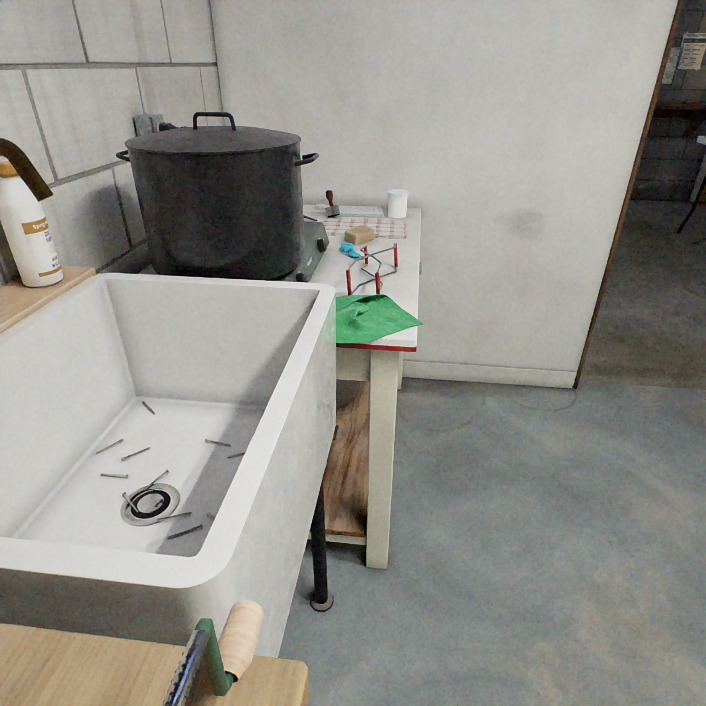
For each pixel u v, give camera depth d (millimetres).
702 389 2189
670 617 1288
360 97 1720
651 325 2720
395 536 1504
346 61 1671
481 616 1288
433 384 2213
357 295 1108
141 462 895
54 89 975
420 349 2192
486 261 1958
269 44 1673
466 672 1170
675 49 1572
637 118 1654
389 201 1725
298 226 1031
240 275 968
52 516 789
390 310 1091
